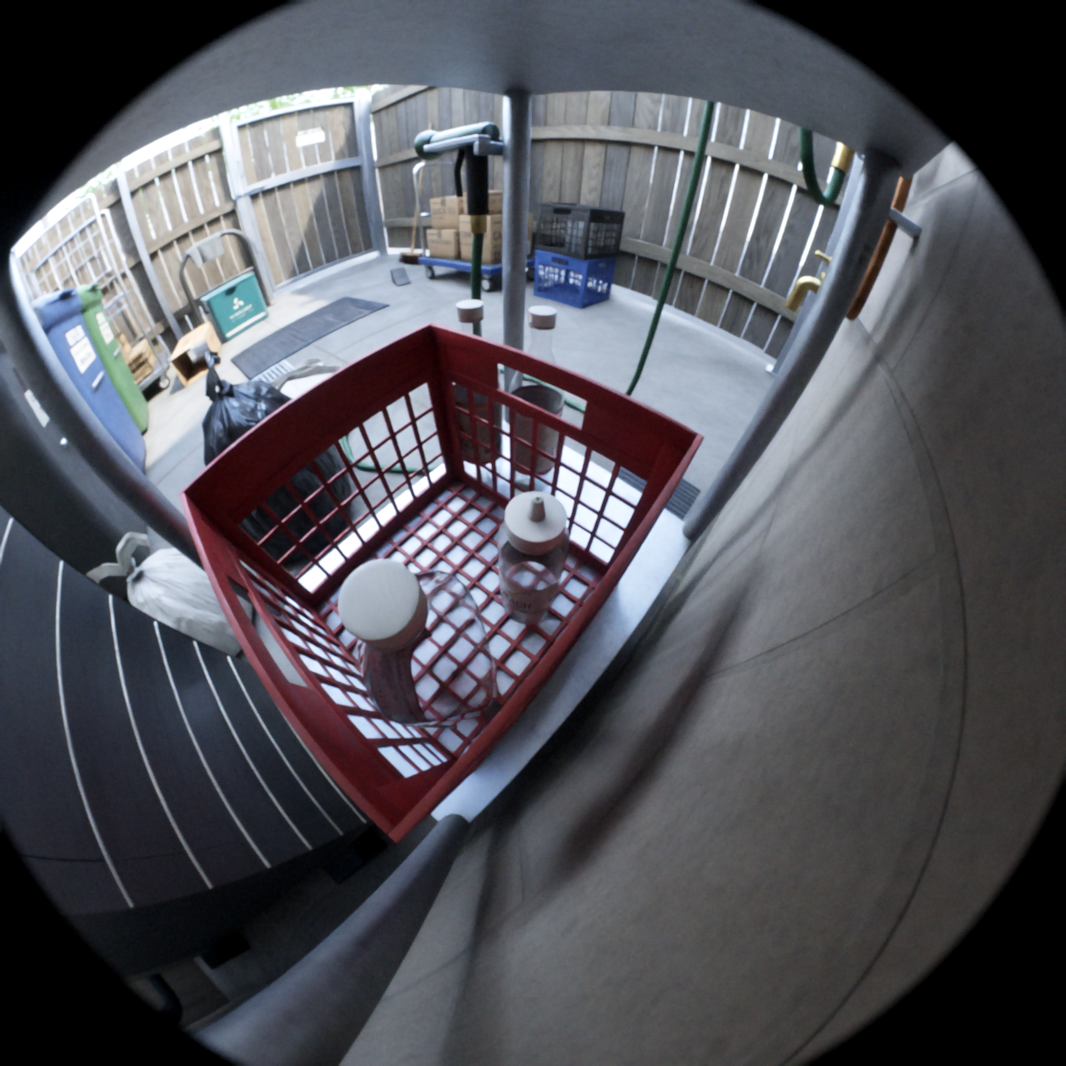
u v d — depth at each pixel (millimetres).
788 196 675
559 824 237
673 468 280
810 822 53
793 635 141
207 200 929
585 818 206
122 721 115
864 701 66
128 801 74
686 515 821
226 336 1555
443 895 276
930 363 80
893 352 133
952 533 53
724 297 1318
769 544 274
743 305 1277
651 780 173
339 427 327
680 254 1270
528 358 295
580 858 154
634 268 1539
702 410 1078
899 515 91
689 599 500
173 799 114
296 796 259
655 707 281
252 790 206
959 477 54
